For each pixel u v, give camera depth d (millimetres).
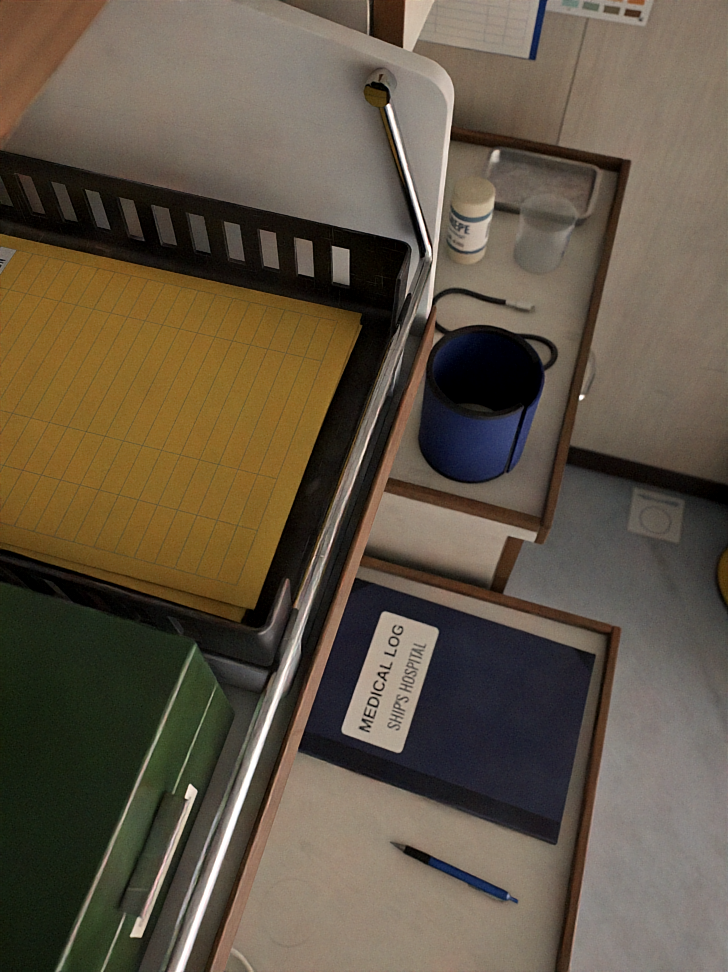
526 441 950
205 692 404
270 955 833
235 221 514
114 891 347
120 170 564
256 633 372
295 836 886
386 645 971
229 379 504
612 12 1077
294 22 435
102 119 530
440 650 968
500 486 922
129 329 524
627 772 1635
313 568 425
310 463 485
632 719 1685
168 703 355
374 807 899
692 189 1263
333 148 494
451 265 1083
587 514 1913
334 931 843
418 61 440
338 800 903
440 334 1028
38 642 369
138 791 343
